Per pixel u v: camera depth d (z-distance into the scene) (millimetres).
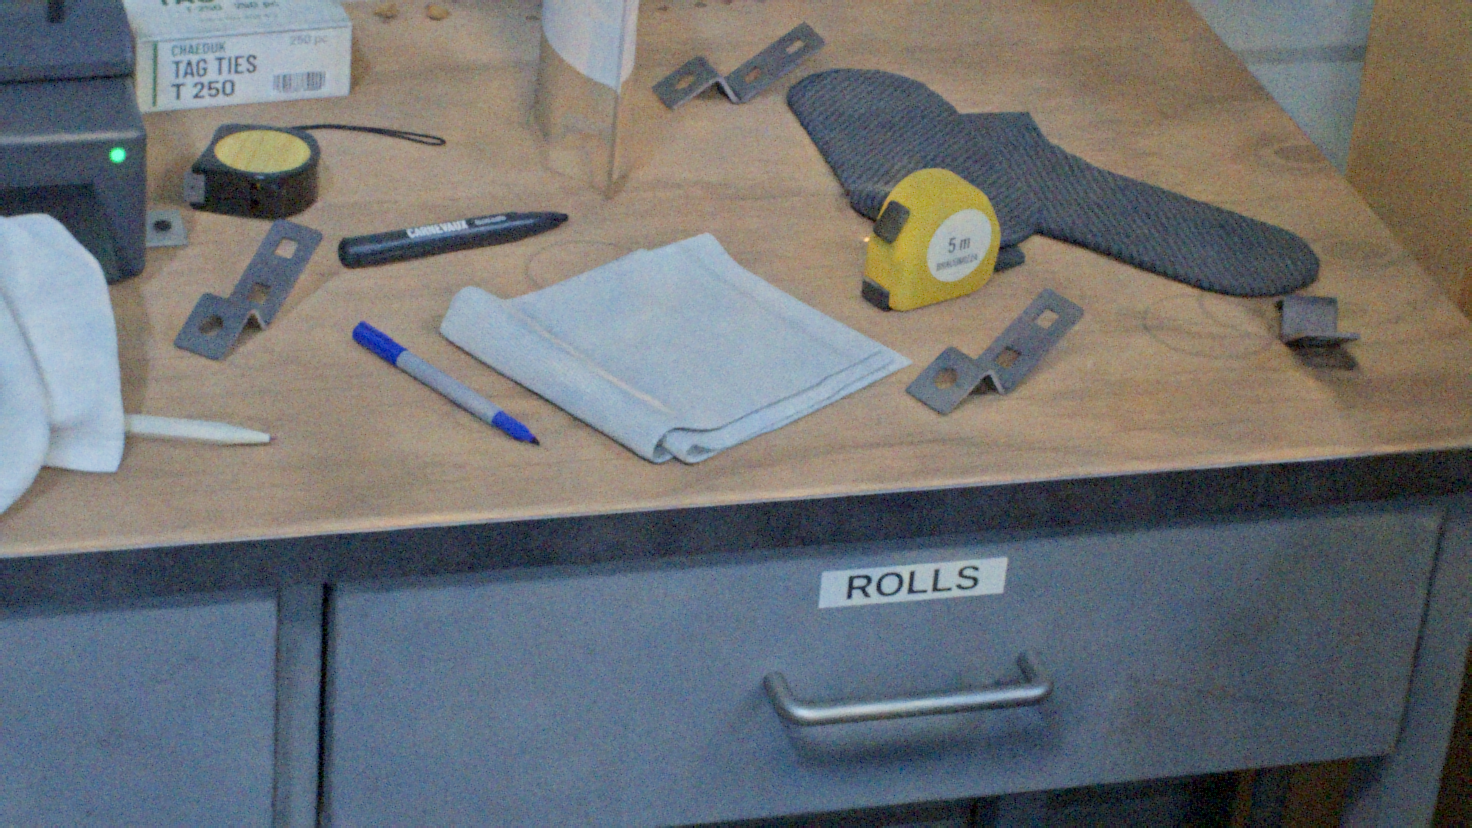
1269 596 2101
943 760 2098
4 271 1918
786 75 2408
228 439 1964
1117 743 2125
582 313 2102
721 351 2077
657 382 2043
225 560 1901
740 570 1998
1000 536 2031
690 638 2011
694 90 2348
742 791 2072
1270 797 2802
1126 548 2058
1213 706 2130
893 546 2016
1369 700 2159
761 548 1983
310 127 2288
